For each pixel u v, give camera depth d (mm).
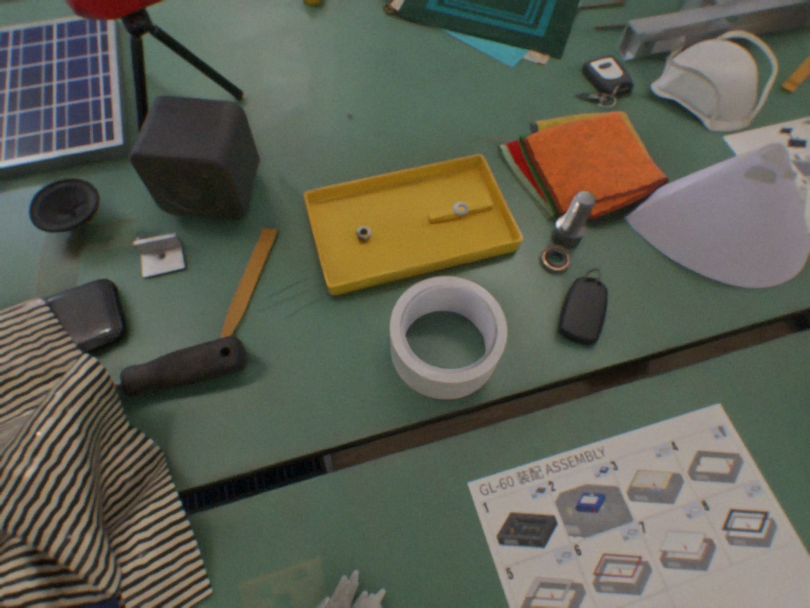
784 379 482
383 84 651
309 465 938
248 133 524
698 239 516
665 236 534
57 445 359
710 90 613
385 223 549
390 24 705
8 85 612
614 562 408
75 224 507
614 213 566
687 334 501
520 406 1075
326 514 419
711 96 615
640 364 1124
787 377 483
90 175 574
